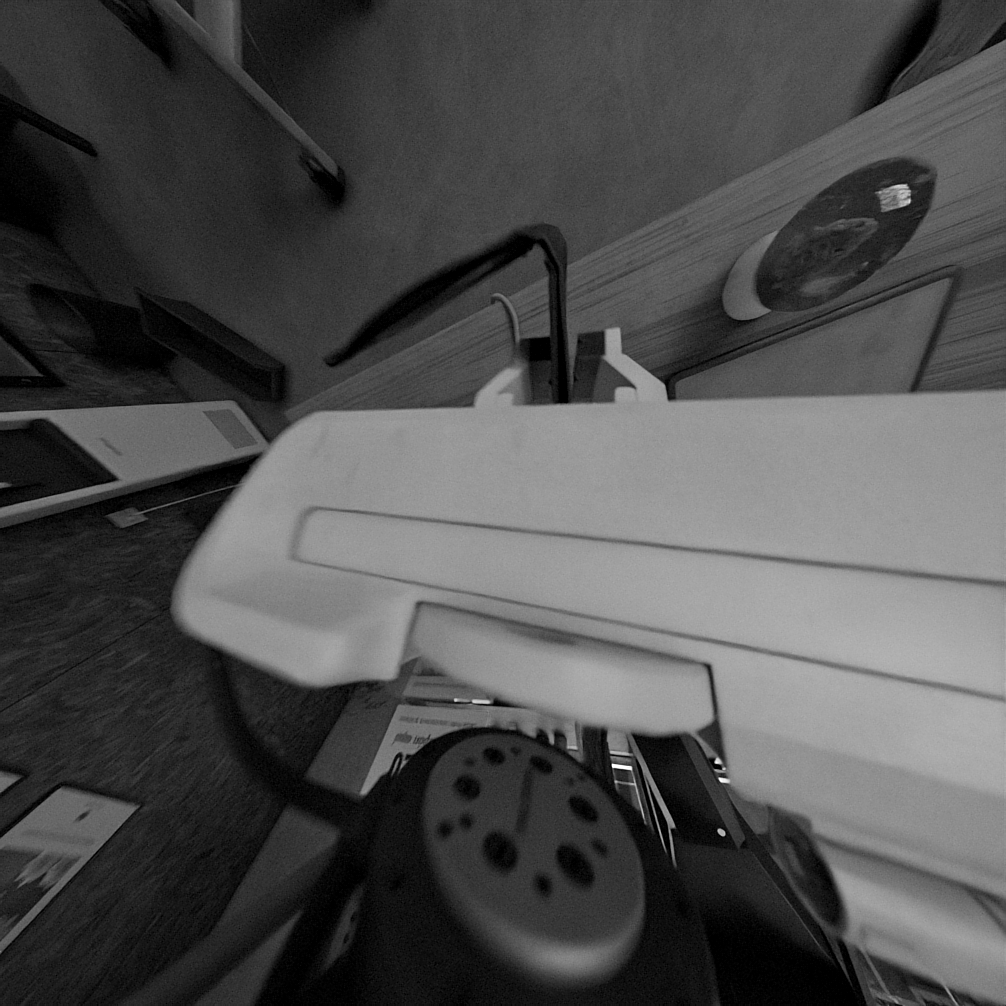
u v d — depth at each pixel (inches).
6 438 30.55
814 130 24.10
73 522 38.06
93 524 39.64
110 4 24.76
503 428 2.36
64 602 36.16
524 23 23.74
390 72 26.57
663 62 23.57
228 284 40.33
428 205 31.47
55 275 40.92
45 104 32.63
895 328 7.33
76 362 41.14
